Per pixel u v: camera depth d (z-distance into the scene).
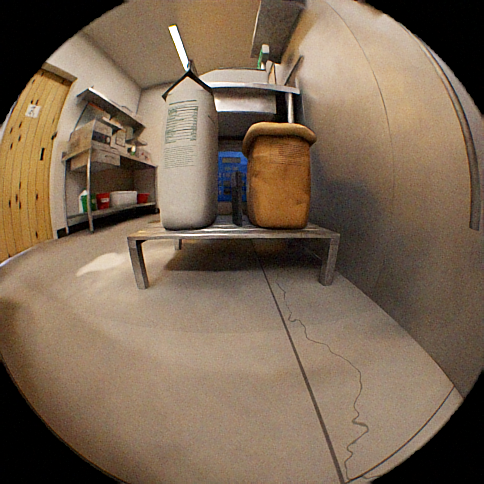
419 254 0.211
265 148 0.383
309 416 0.121
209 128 0.381
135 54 0.916
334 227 0.561
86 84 0.664
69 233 1.208
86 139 0.900
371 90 0.224
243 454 0.075
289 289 0.447
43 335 0.129
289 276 0.524
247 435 0.103
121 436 0.056
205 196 0.421
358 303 0.352
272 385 0.180
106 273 0.483
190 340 0.265
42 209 0.807
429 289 0.174
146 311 0.328
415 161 0.188
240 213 0.462
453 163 0.091
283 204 0.417
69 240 0.954
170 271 0.545
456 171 0.089
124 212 2.454
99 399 0.095
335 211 0.548
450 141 0.078
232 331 0.296
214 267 0.591
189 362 0.216
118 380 0.145
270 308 0.368
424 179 0.177
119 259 0.622
